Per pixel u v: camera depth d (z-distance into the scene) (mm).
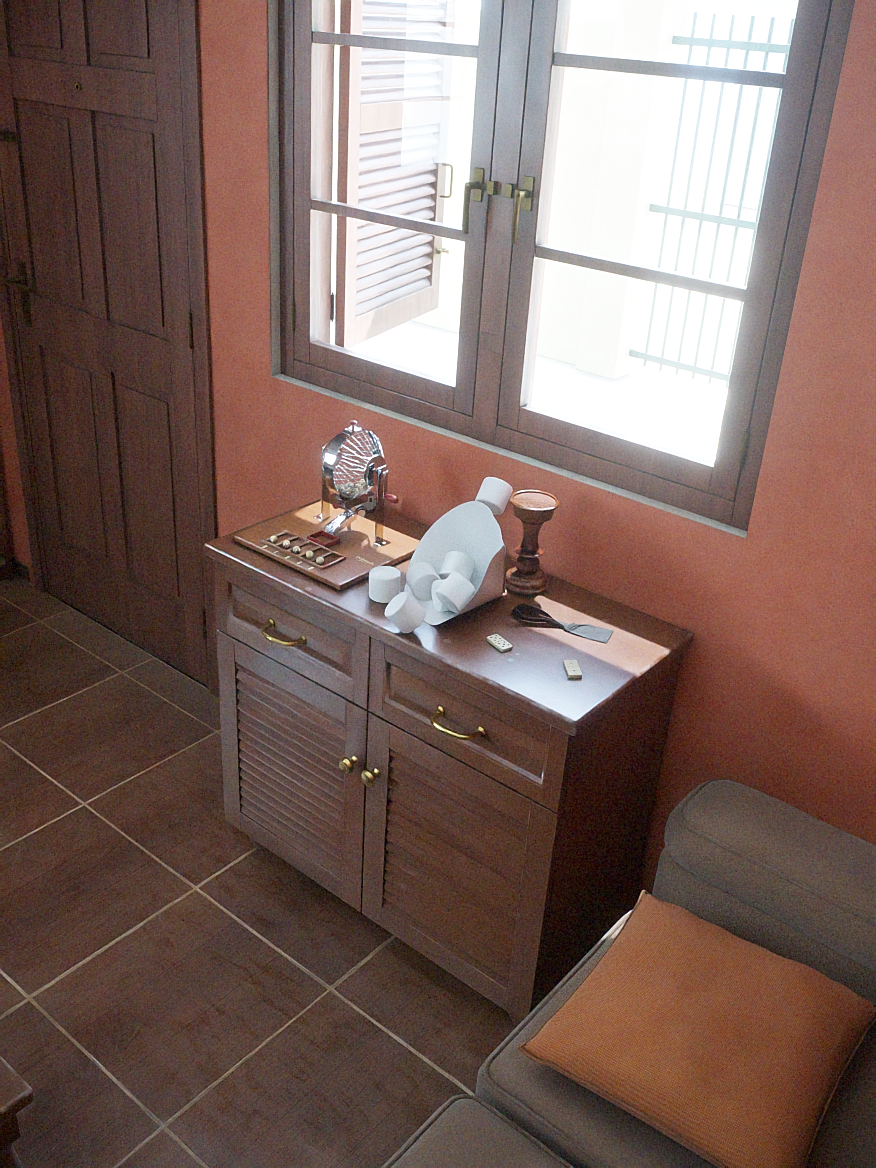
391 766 2083
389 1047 2113
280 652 2185
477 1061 2096
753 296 1778
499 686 1810
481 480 2241
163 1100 1981
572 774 1821
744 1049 1490
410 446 2337
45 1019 2120
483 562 2086
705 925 1720
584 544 2127
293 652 2161
